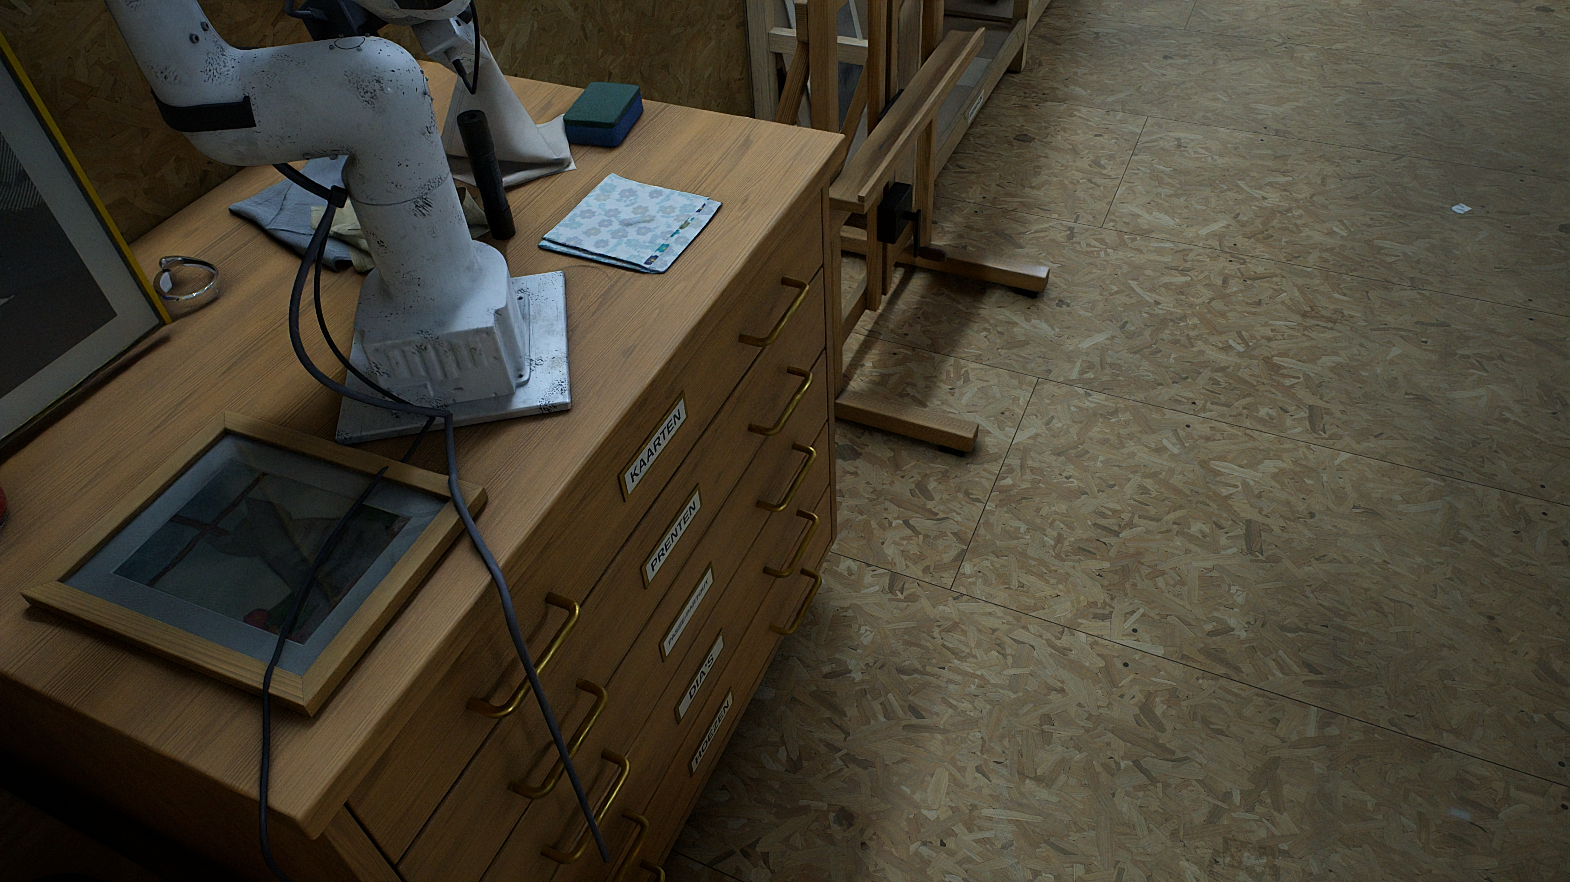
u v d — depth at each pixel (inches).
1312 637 66.36
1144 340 87.72
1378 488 74.87
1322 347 85.95
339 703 27.33
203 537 31.40
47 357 34.97
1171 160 107.69
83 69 40.35
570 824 41.05
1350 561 70.42
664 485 40.86
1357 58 121.44
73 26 39.61
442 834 32.52
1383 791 58.97
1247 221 99.25
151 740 26.83
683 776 51.84
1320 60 121.56
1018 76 122.59
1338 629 66.68
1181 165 106.91
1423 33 125.09
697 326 38.18
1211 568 70.60
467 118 39.36
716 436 44.36
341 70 28.72
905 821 59.16
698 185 44.73
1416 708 62.49
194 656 27.86
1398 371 83.44
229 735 26.82
